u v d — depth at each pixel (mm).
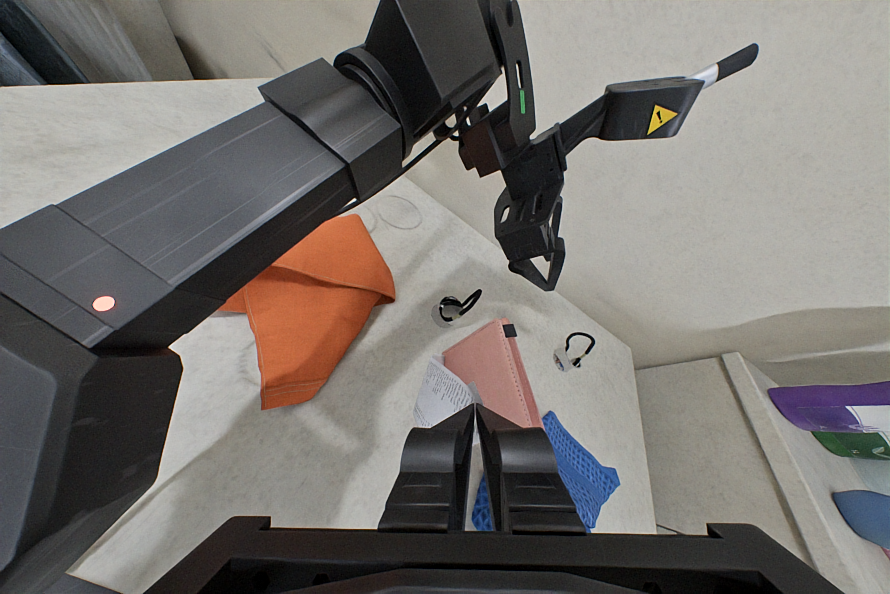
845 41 192
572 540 51
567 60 261
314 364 213
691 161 280
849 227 267
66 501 51
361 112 93
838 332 351
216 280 75
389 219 367
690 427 433
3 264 56
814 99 217
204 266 68
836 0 182
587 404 379
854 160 232
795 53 204
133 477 64
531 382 345
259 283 210
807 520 280
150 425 68
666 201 319
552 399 349
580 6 231
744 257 330
